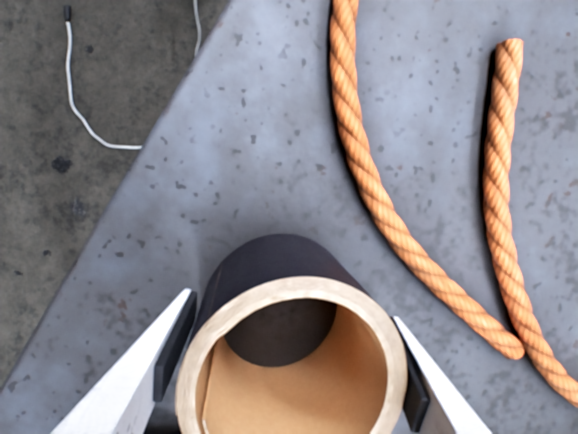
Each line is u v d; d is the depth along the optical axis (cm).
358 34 12.4
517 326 13.9
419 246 12.9
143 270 12.7
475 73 13.0
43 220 88.3
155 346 8.0
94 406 6.2
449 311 14.1
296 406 11.3
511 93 12.3
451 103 13.0
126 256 12.6
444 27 12.6
